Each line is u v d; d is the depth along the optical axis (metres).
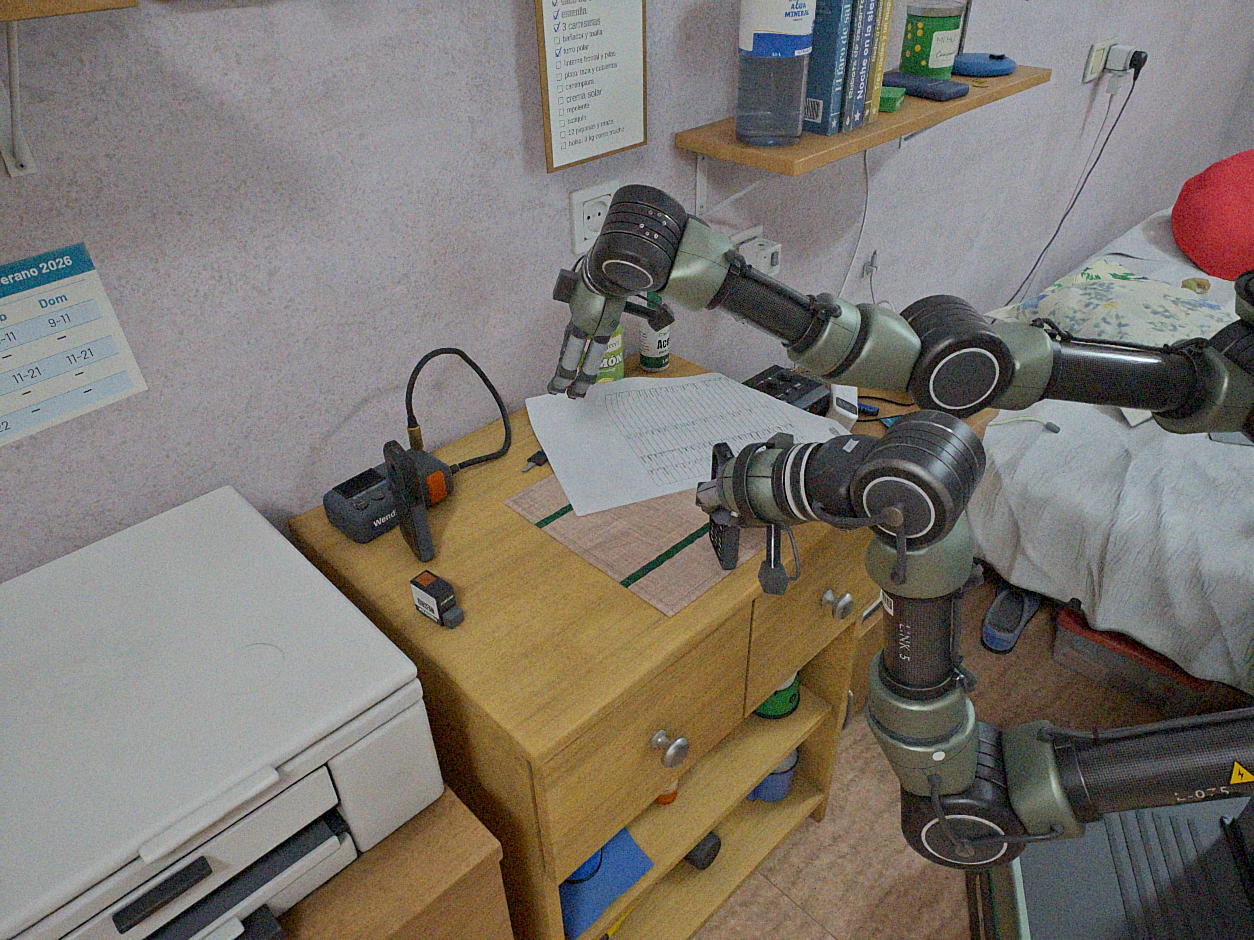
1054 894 1.126
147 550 0.780
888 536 0.598
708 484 0.748
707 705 0.936
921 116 1.213
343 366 0.977
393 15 0.856
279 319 0.901
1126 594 1.471
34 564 0.829
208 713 0.629
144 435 0.853
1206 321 1.774
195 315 0.840
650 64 1.111
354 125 0.873
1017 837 0.707
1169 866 1.151
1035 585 1.596
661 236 0.771
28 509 0.805
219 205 0.814
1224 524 1.434
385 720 0.662
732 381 1.220
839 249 1.611
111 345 0.797
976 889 1.303
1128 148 2.473
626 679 0.787
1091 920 1.098
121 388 0.818
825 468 0.616
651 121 1.152
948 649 0.672
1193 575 1.393
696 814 1.184
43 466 0.799
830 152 1.095
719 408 1.163
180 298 0.824
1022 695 1.710
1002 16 1.681
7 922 0.509
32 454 0.789
